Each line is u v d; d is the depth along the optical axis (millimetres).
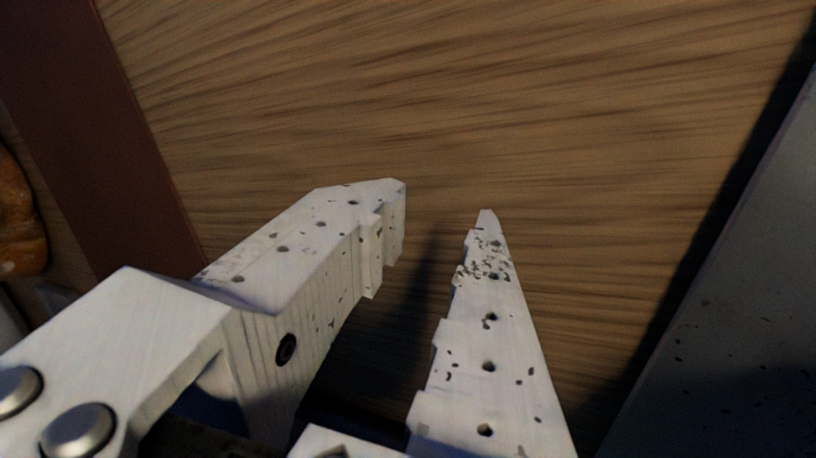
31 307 698
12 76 361
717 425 142
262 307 74
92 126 318
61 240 474
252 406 72
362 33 167
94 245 416
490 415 62
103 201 362
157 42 240
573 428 189
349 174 201
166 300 61
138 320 59
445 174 173
